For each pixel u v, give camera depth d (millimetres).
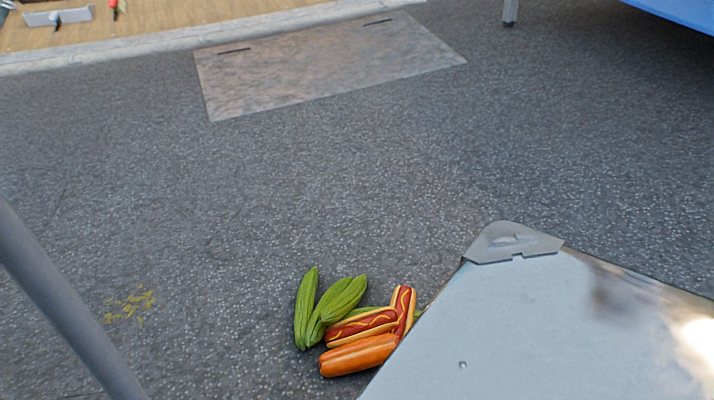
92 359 438
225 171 1334
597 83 1540
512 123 1411
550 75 1606
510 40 1835
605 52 1691
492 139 1358
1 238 345
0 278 1088
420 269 1014
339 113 1531
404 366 458
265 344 904
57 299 391
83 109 1652
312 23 2124
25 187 1337
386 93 1607
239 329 934
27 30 2207
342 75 1721
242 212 1197
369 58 1810
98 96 1718
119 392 475
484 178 1229
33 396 870
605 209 1112
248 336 921
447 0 2205
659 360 449
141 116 1596
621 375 440
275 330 926
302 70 1773
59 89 1773
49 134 1540
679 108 1396
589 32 1822
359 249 1071
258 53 1912
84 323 417
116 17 2294
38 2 2478
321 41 1960
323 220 1153
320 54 1868
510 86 1575
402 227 1115
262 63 1841
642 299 498
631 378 438
